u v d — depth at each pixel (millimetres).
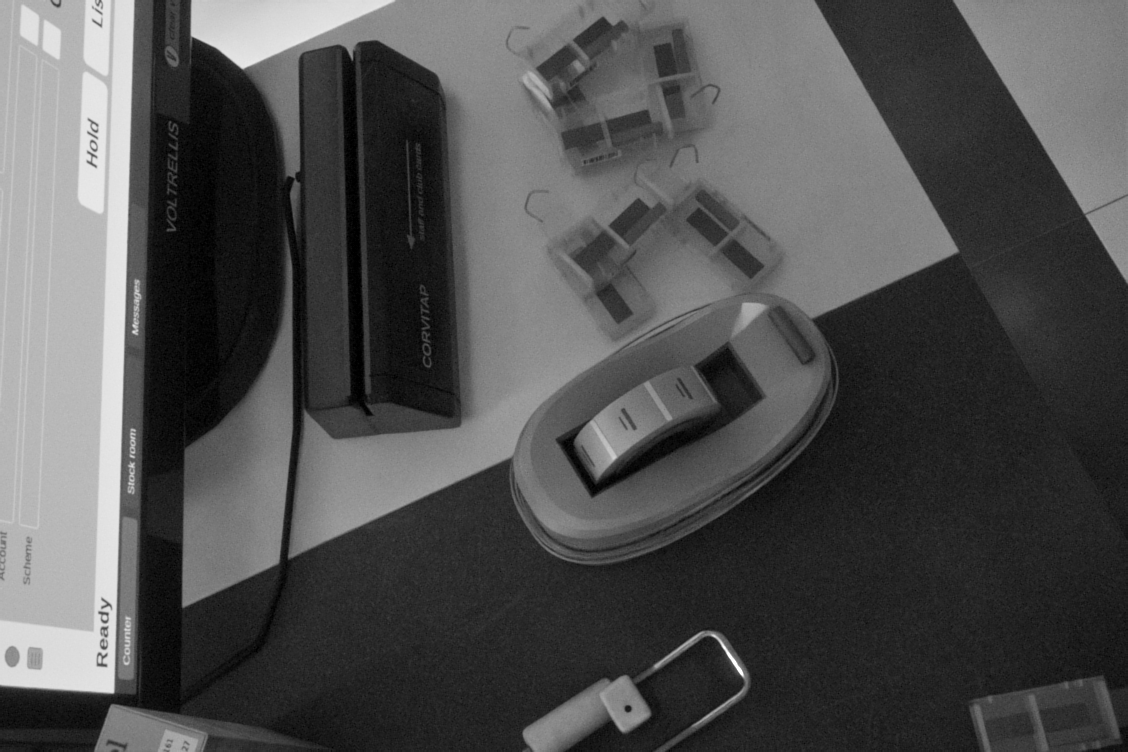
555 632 625
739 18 701
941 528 621
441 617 632
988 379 638
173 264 623
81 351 559
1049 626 605
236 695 631
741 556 626
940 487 626
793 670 610
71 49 584
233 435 666
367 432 649
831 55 691
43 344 539
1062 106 1739
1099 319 1659
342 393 606
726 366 614
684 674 614
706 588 624
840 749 599
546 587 631
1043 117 1737
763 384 583
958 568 615
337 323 615
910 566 618
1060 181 1712
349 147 642
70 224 565
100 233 582
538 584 632
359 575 641
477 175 691
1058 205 1703
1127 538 1585
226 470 661
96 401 562
